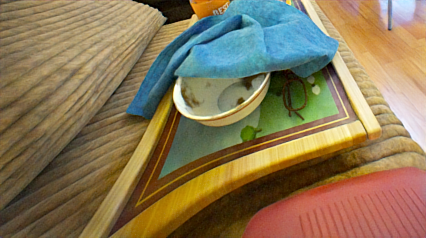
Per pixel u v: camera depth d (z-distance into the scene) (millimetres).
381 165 291
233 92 371
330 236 236
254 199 284
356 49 1105
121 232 267
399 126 333
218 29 386
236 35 373
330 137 279
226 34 388
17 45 359
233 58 338
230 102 355
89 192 352
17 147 324
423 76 911
